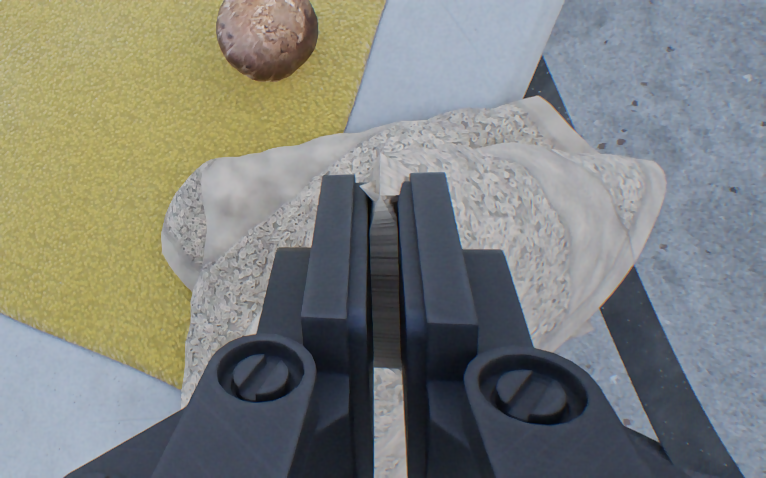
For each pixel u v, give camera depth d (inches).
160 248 11.68
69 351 11.61
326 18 12.09
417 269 3.13
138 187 12.15
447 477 2.69
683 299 34.33
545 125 10.34
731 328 33.51
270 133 11.73
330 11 12.11
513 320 3.10
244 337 2.94
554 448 2.19
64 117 13.03
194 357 10.57
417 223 3.41
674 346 33.85
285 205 10.36
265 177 10.48
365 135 10.65
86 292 11.79
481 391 2.56
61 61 13.44
